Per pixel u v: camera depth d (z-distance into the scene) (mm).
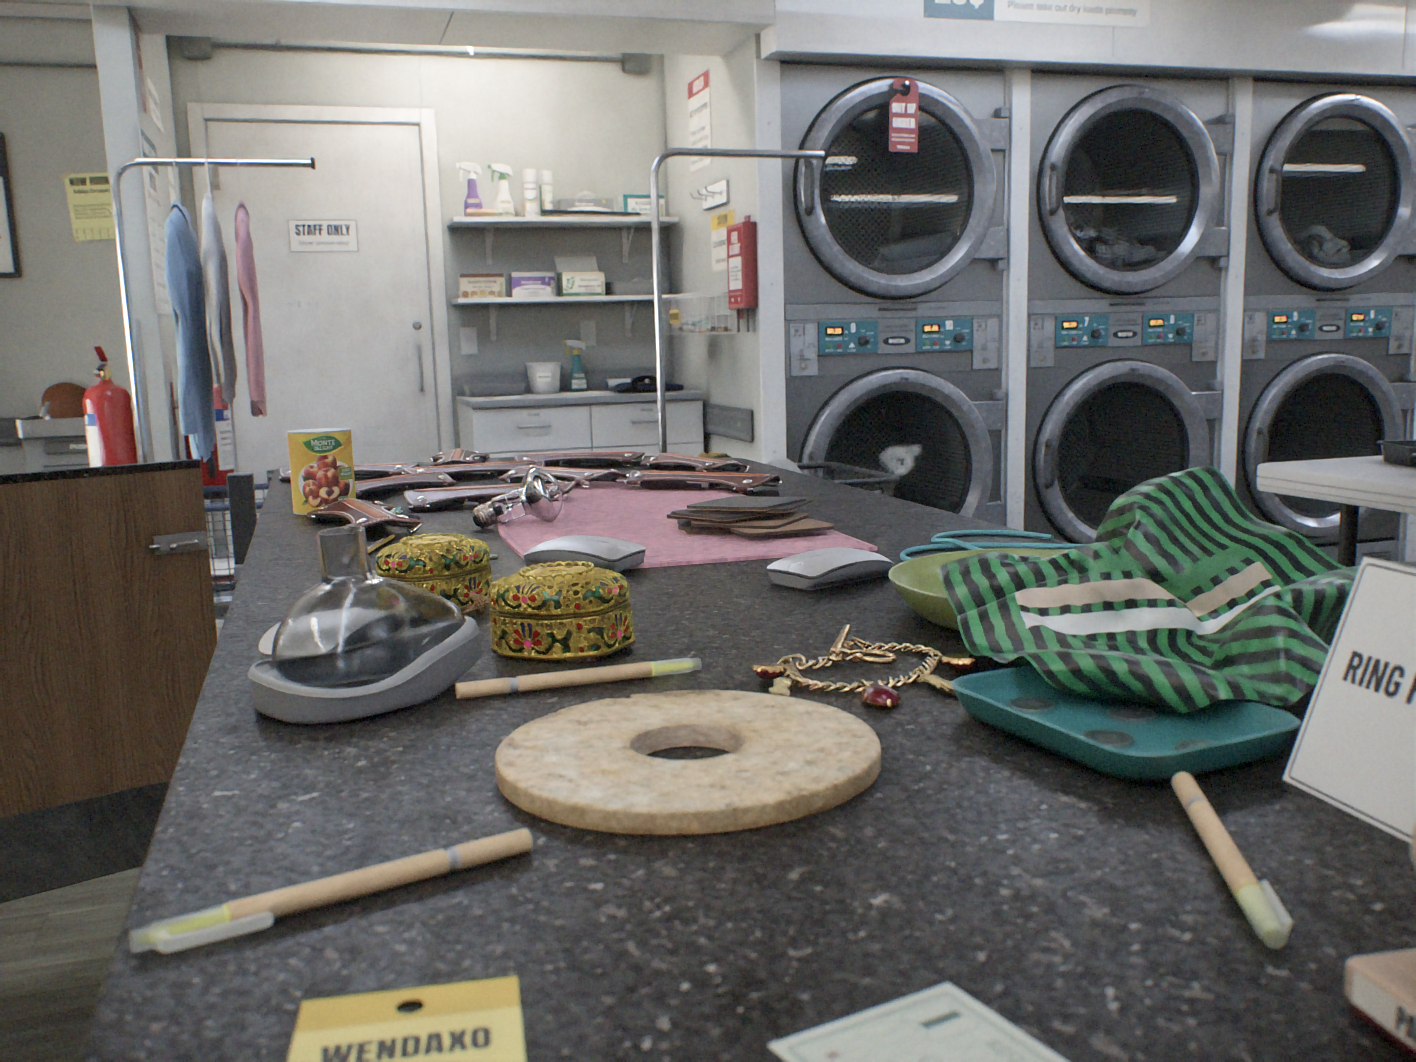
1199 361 5094
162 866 507
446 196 5306
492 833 531
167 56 4909
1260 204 5029
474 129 5296
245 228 3536
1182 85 4877
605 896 469
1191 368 5087
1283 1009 379
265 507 1637
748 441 4724
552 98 5367
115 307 5596
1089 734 621
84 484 2305
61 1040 2099
